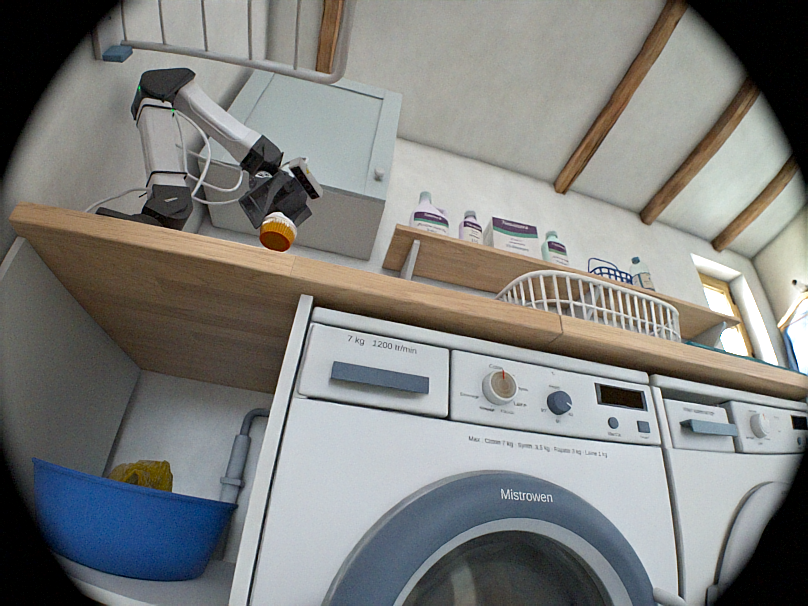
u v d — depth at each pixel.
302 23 1.358
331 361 0.495
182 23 0.770
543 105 1.576
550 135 1.686
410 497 0.446
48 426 0.572
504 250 1.232
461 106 1.609
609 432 0.553
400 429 0.479
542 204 1.780
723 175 1.741
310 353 0.493
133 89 0.678
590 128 1.635
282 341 0.681
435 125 1.687
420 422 0.490
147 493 0.435
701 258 1.990
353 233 1.223
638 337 0.610
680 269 1.855
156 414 0.926
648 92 1.474
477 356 0.558
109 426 0.796
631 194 1.900
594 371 0.601
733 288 2.104
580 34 1.328
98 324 0.696
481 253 1.227
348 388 0.483
